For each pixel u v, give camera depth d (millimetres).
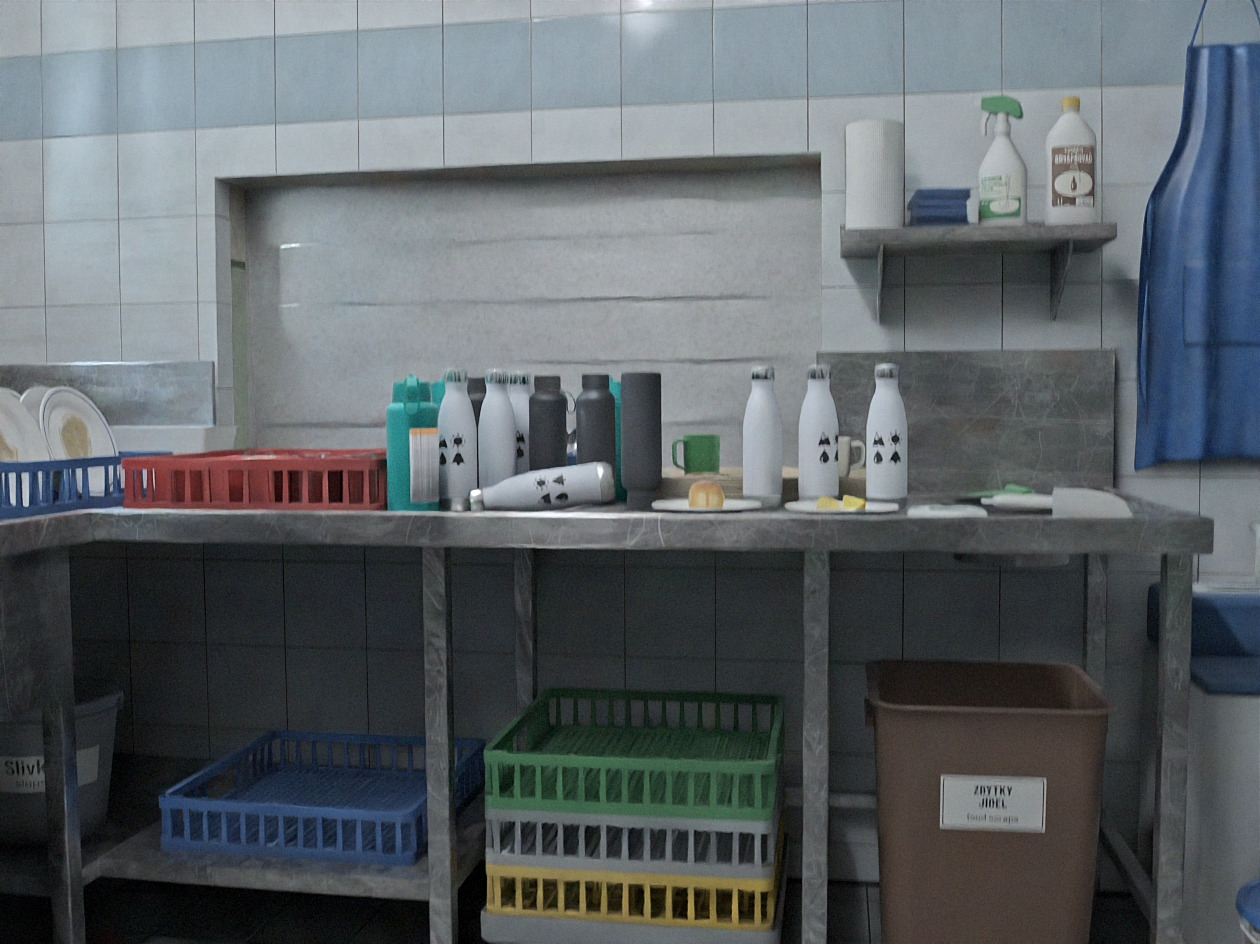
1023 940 2049
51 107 2948
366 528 2078
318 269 3037
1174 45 2524
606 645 2790
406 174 2887
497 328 2978
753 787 2229
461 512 2057
